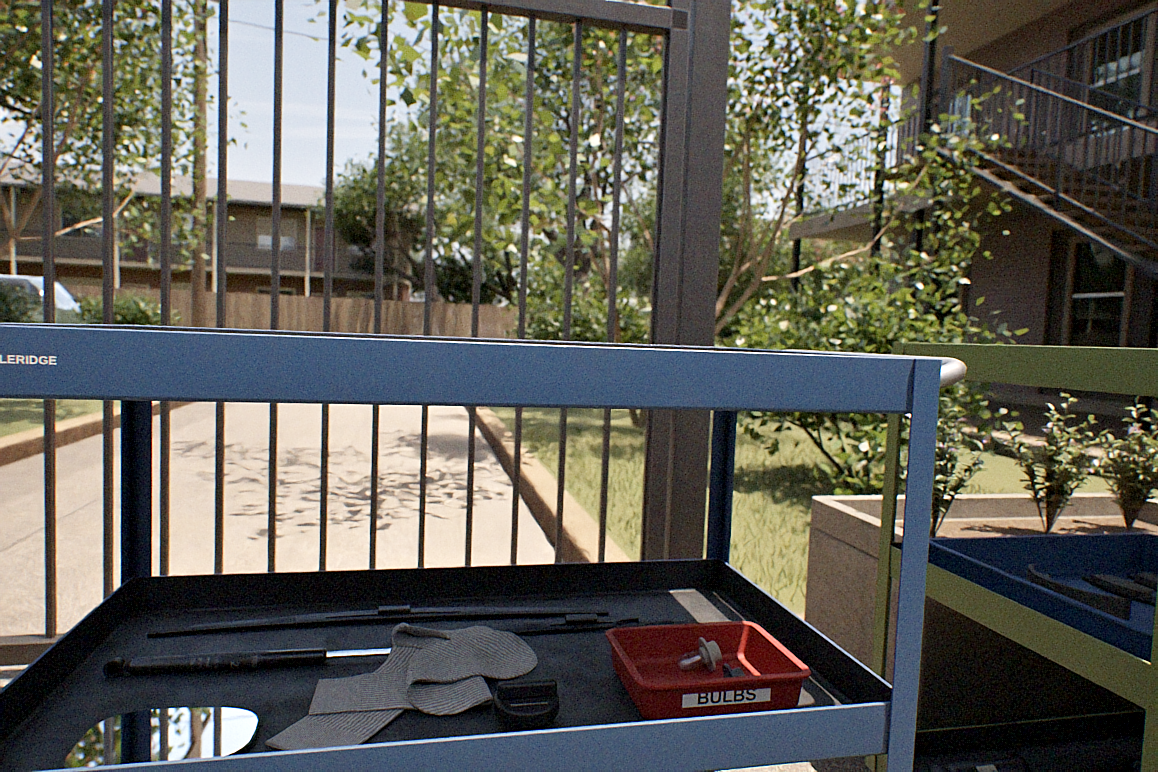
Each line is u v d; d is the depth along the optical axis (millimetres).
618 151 1753
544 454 4463
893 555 1227
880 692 757
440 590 1063
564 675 845
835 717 696
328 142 1609
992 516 1838
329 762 594
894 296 3260
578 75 1719
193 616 972
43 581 2349
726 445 1150
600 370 621
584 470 4032
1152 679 793
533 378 609
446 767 616
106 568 1571
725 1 1834
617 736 648
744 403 652
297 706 753
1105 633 896
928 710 1377
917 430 690
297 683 801
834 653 840
